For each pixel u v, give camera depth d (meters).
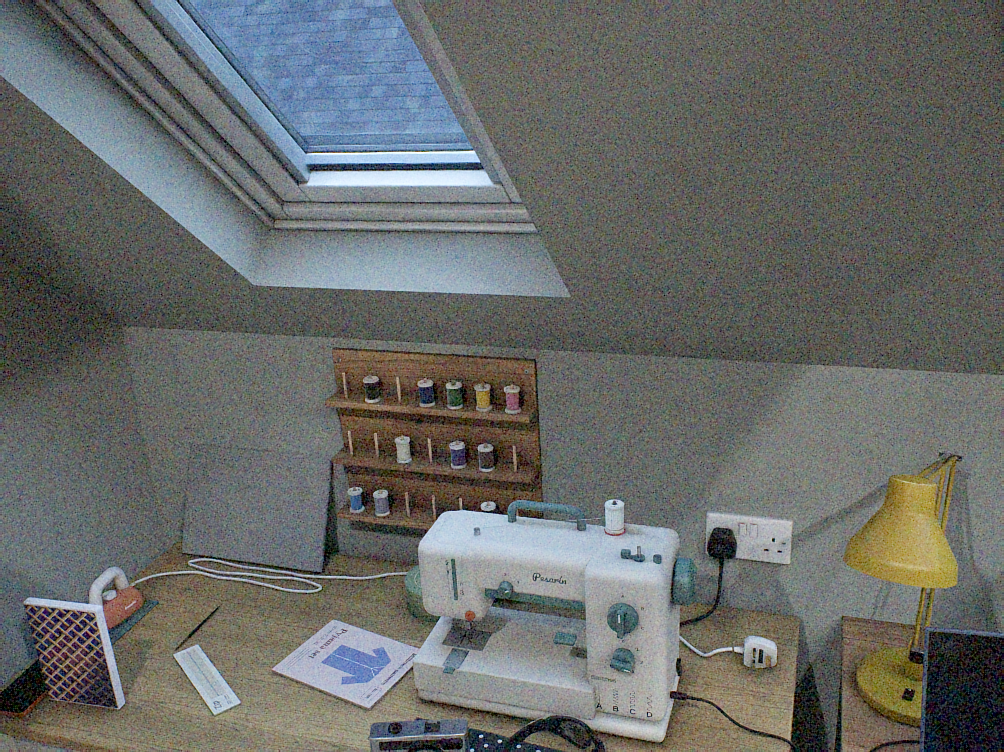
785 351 1.501
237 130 1.388
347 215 1.568
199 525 1.984
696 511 1.695
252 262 1.599
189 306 1.771
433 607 1.473
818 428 1.570
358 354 1.787
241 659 1.654
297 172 1.497
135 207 1.386
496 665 1.471
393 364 1.770
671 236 1.200
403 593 1.816
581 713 1.423
